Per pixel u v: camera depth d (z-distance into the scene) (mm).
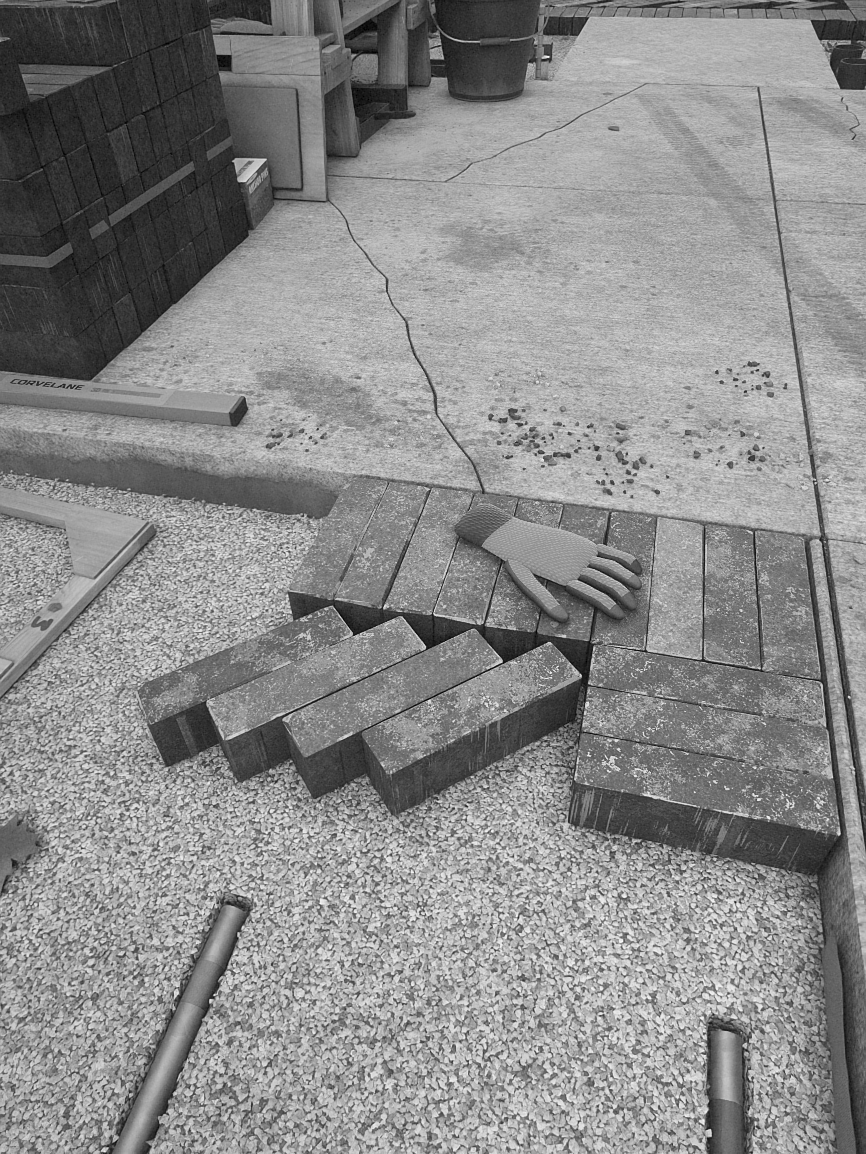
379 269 1669
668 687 853
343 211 1921
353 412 1266
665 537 1028
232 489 1220
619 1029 691
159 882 798
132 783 882
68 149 1227
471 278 1623
